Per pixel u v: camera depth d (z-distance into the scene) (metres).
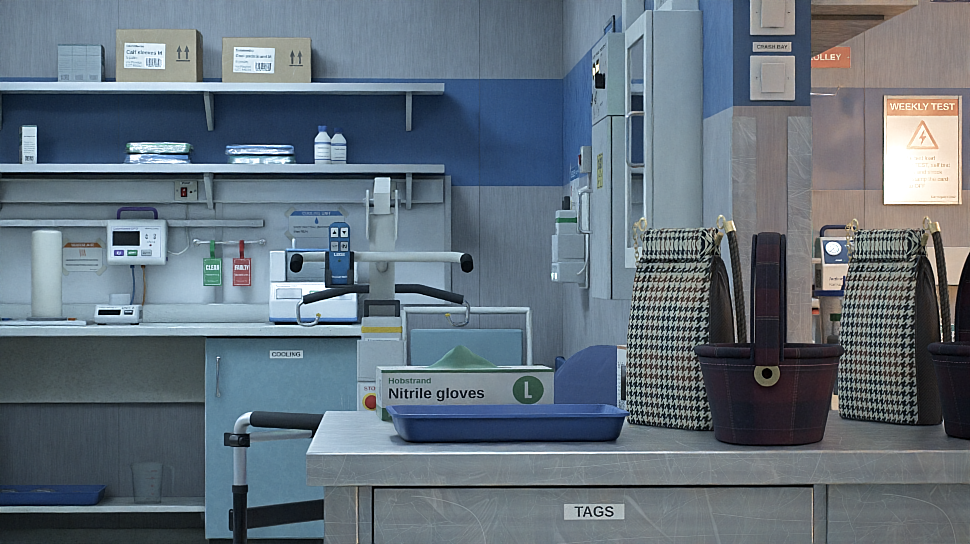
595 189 6.510
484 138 9.387
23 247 9.313
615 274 6.169
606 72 6.174
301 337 8.781
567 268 8.139
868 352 3.367
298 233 9.353
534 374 3.422
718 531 2.864
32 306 8.966
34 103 9.319
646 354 3.273
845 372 3.422
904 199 9.850
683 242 3.232
